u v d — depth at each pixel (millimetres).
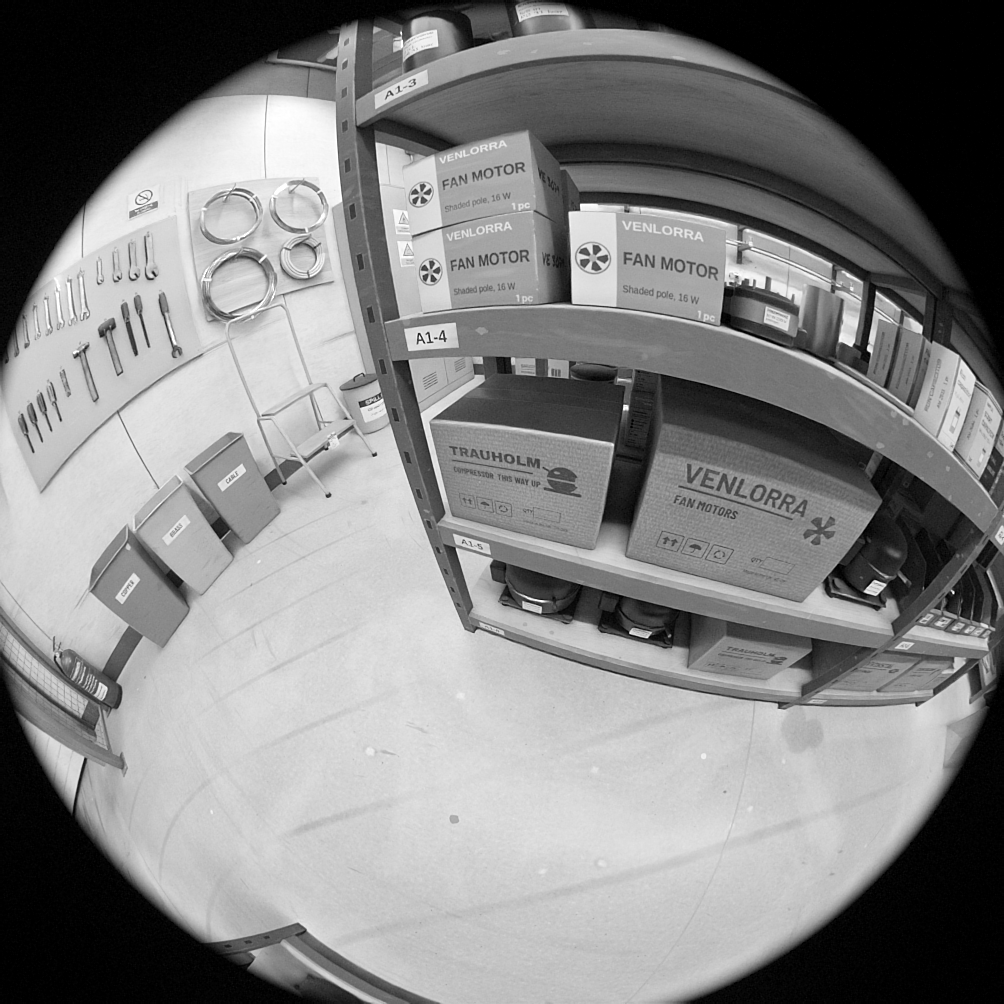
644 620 615
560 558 474
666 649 663
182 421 922
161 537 759
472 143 137
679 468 323
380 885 300
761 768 417
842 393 140
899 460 119
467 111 129
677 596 416
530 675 771
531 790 531
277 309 1204
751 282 1213
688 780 471
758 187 146
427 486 499
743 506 306
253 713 639
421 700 729
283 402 1327
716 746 518
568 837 423
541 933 195
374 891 280
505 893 308
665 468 332
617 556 466
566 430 373
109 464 548
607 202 471
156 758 344
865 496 188
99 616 485
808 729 432
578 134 188
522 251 225
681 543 391
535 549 492
